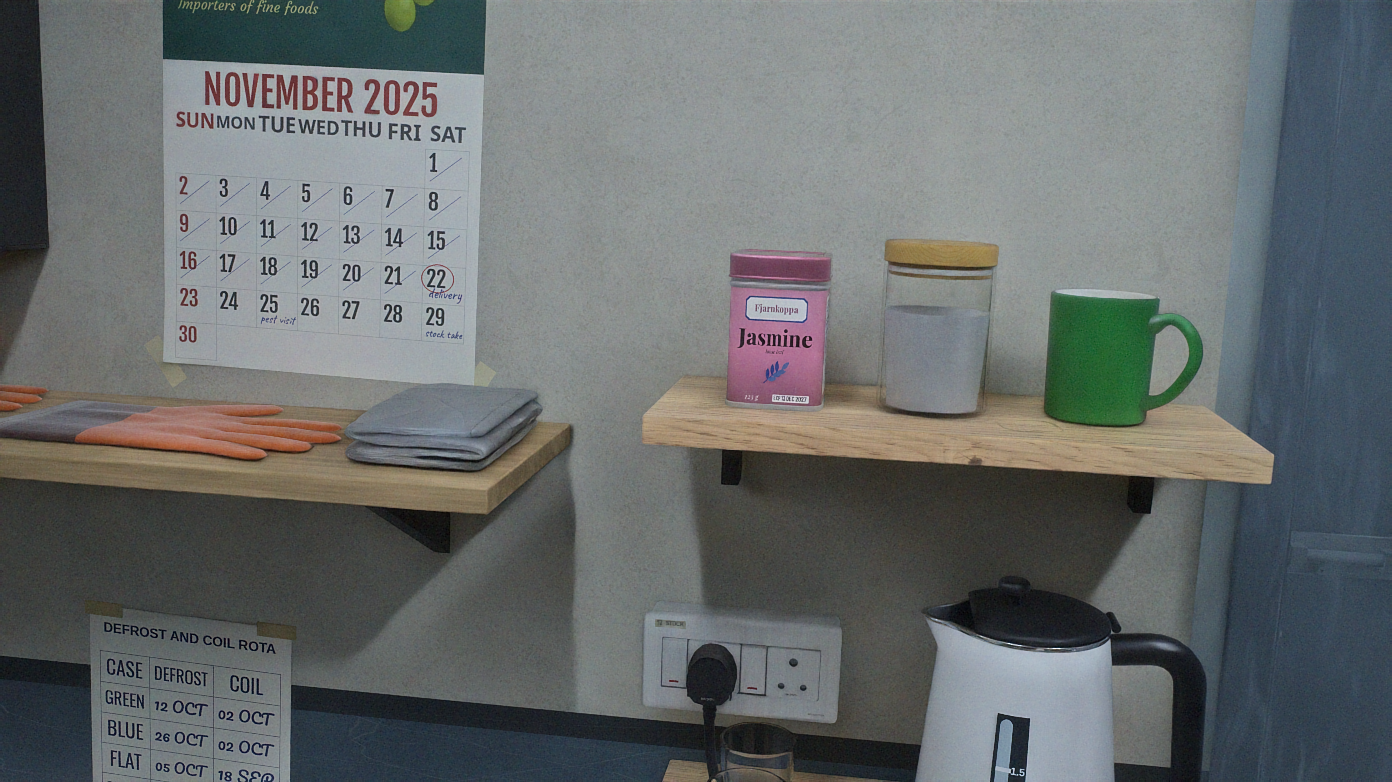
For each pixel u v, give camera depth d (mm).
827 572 1130
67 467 941
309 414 1134
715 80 1074
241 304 1166
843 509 1118
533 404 1084
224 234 1157
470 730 1204
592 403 1135
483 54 1098
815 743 1157
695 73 1076
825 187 1076
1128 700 1110
